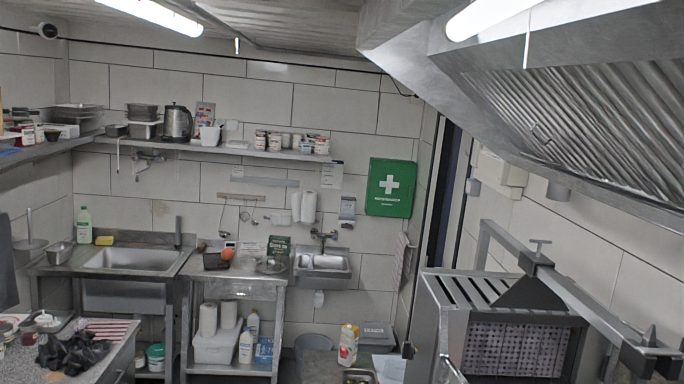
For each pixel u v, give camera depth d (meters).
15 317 2.018
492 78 1.051
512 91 1.021
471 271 1.038
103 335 1.969
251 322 3.232
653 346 0.575
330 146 3.152
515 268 1.608
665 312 0.937
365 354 2.206
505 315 0.868
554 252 1.368
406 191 3.135
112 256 3.047
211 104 3.011
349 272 3.034
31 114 2.197
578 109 0.810
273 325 3.420
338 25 1.754
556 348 0.925
